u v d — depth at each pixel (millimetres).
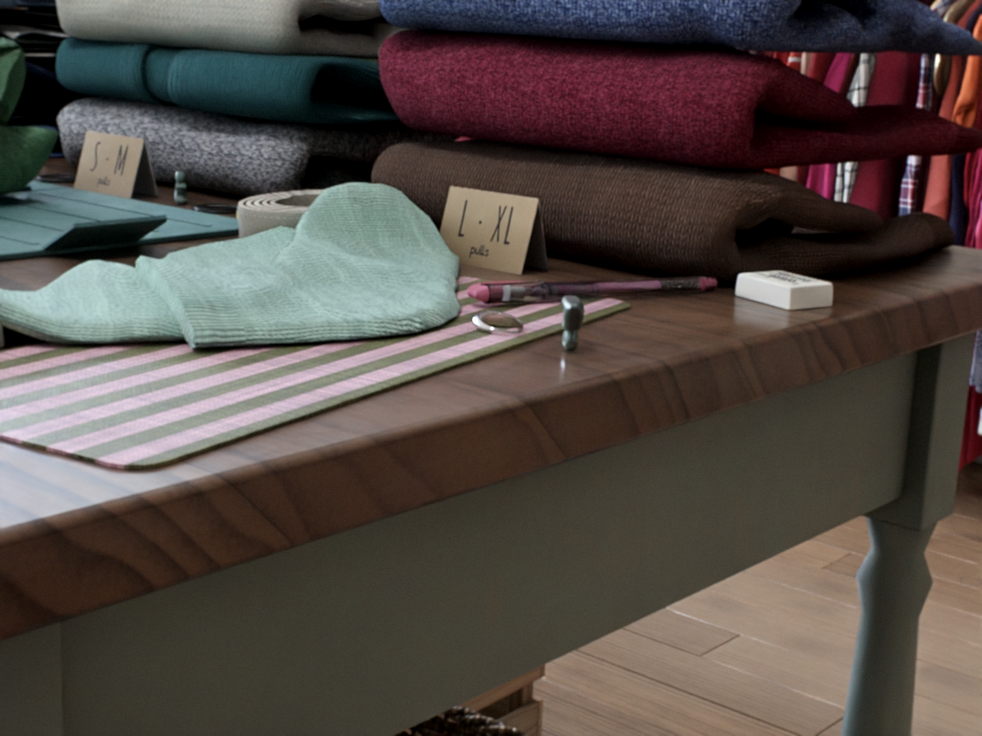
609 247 842
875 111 919
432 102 908
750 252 819
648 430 635
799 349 723
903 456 961
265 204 858
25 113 1330
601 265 865
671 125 804
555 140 861
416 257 799
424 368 598
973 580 2547
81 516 424
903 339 810
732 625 2312
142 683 516
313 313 647
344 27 1054
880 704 1011
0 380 550
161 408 524
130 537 436
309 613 572
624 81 822
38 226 880
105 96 1144
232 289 650
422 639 627
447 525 625
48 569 417
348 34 1036
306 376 577
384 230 826
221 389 552
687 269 814
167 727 529
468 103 889
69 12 1118
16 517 416
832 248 851
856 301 793
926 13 857
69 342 605
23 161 955
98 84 1128
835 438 883
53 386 545
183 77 1048
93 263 684
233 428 504
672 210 813
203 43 1048
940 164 2656
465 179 903
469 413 547
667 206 815
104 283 655
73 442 481
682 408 653
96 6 1099
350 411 537
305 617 571
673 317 729
